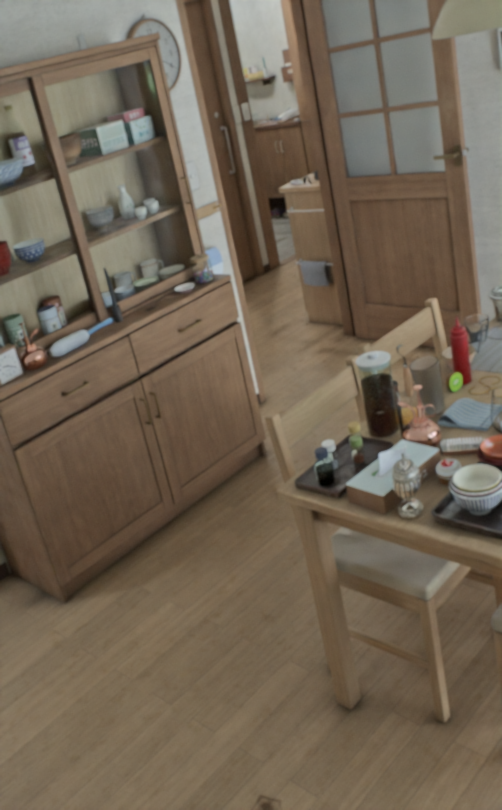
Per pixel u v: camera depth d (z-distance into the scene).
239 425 3.956
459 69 4.190
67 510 3.304
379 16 4.260
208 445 3.824
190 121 4.097
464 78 4.191
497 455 2.048
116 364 3.377
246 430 3.996
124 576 3.455
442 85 4.140
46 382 3.151
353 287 5.138
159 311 3.506
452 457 2.201
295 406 2.442
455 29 1.935
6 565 3.659
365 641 2.500
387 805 2.189
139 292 3.607
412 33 4.151
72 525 3.330
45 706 2.845
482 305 4.663
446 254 4.546
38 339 3.306
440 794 2.183
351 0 4.342
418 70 4.222
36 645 3.167
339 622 2.404
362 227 4.904
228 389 3.871
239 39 8.913
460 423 2.337
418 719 2.423
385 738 2.389
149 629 3.096
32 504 3.189
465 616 2.768
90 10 3.615
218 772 2.417
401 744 2.357
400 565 2.322
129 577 3.439
